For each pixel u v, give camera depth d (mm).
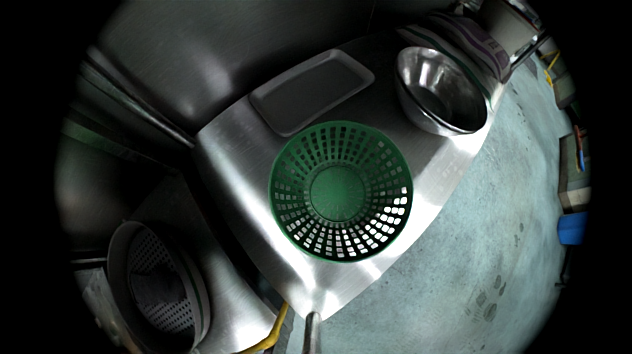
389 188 365
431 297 506
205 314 315
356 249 309
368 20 535
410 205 294
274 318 358
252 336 338
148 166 334
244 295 372
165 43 205
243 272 407
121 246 335
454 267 535
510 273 505
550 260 491
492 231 570
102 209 295
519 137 722
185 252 368
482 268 526
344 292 349
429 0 558
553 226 556
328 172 420
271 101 465
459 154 444
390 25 634
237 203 397
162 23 167
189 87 339
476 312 467
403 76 449
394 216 326
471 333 436
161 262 365
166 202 427
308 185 411
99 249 334
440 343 439
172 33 200
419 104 336
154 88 261
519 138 720
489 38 324
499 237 560
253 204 398
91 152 193
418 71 455
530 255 520
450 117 453
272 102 464
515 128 740
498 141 698
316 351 198
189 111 396
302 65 479
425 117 349
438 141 452
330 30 491
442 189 415
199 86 361
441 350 426
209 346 312
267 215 392
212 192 401
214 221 572
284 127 443
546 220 571
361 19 511
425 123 369
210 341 318
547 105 911
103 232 331
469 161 439
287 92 474
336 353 448
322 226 383
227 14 251
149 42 175
